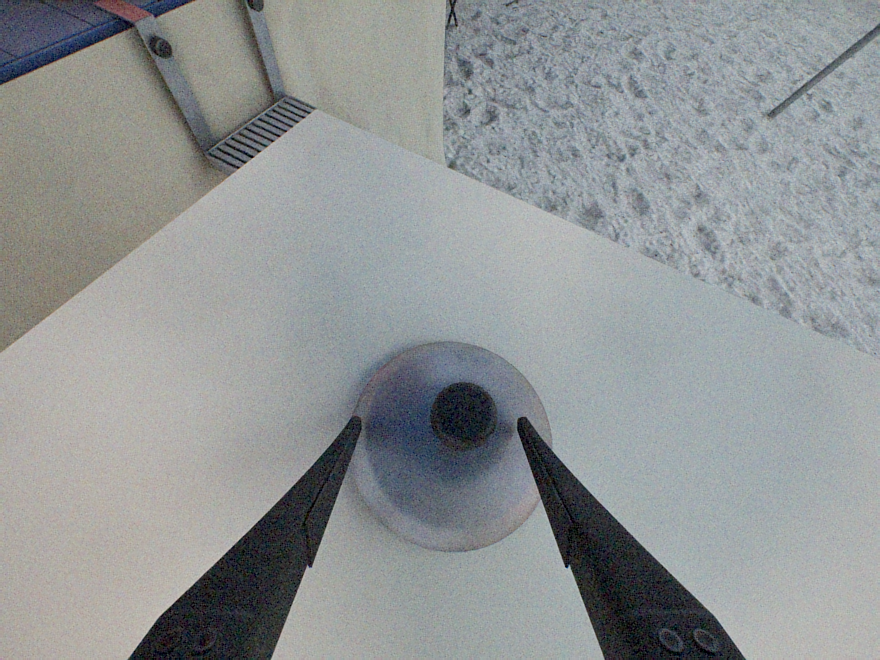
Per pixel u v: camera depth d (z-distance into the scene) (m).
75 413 0.180
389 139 0.869
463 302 0.235
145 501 0.166
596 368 0.222
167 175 0.456
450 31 2.161
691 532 0.184
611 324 0.239
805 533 0.190
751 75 2.298
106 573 0.153
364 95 0.725
